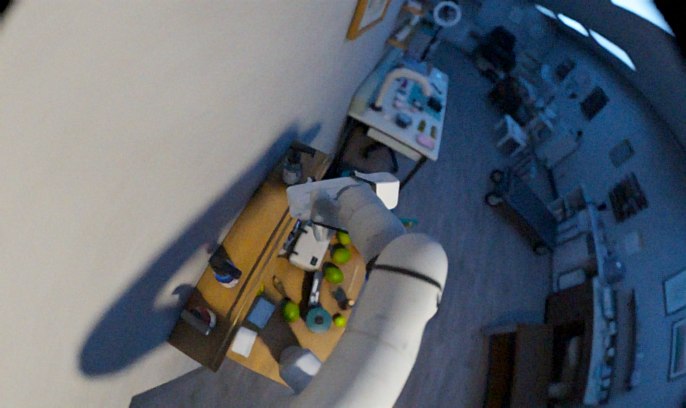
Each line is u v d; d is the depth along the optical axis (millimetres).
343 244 938
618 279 1341
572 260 1983
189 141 241
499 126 3358
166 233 279
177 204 278
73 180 109
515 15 3357
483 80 4207
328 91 705
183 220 310
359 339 181
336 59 583
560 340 1971
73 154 100
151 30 105
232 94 270
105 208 157
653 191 979
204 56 181
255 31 223
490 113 3465
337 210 358
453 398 1516
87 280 154
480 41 4637
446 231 2106
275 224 544
